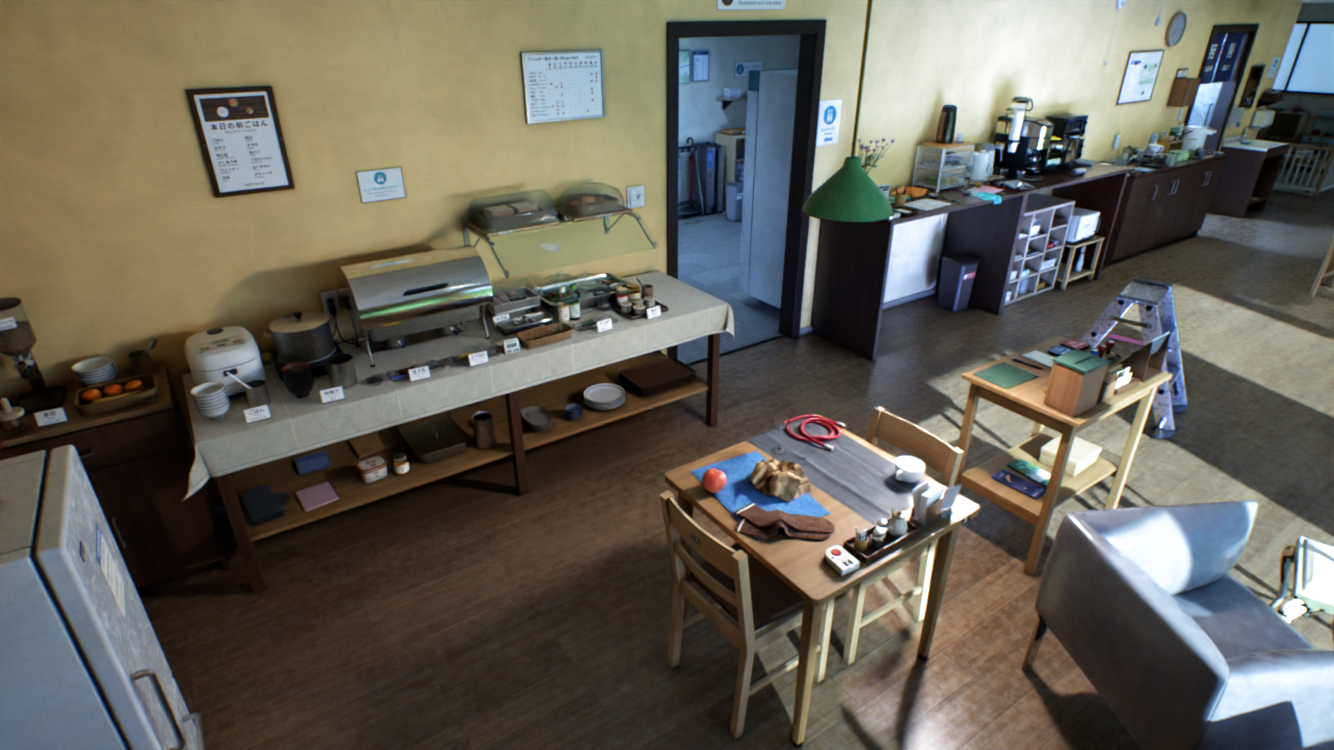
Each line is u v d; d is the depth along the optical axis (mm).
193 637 2897
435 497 3723
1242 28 7740
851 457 2726
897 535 2304
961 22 5288
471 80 3511
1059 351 3338
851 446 2797
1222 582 2494
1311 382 4812
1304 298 6202
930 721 2536
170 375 3253
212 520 3148
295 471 3481
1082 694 2632
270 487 3365
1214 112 8396
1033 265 6229
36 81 2655
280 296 3388
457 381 3246
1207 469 3911
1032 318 5831
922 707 2587
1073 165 6349
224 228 3160
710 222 8526
